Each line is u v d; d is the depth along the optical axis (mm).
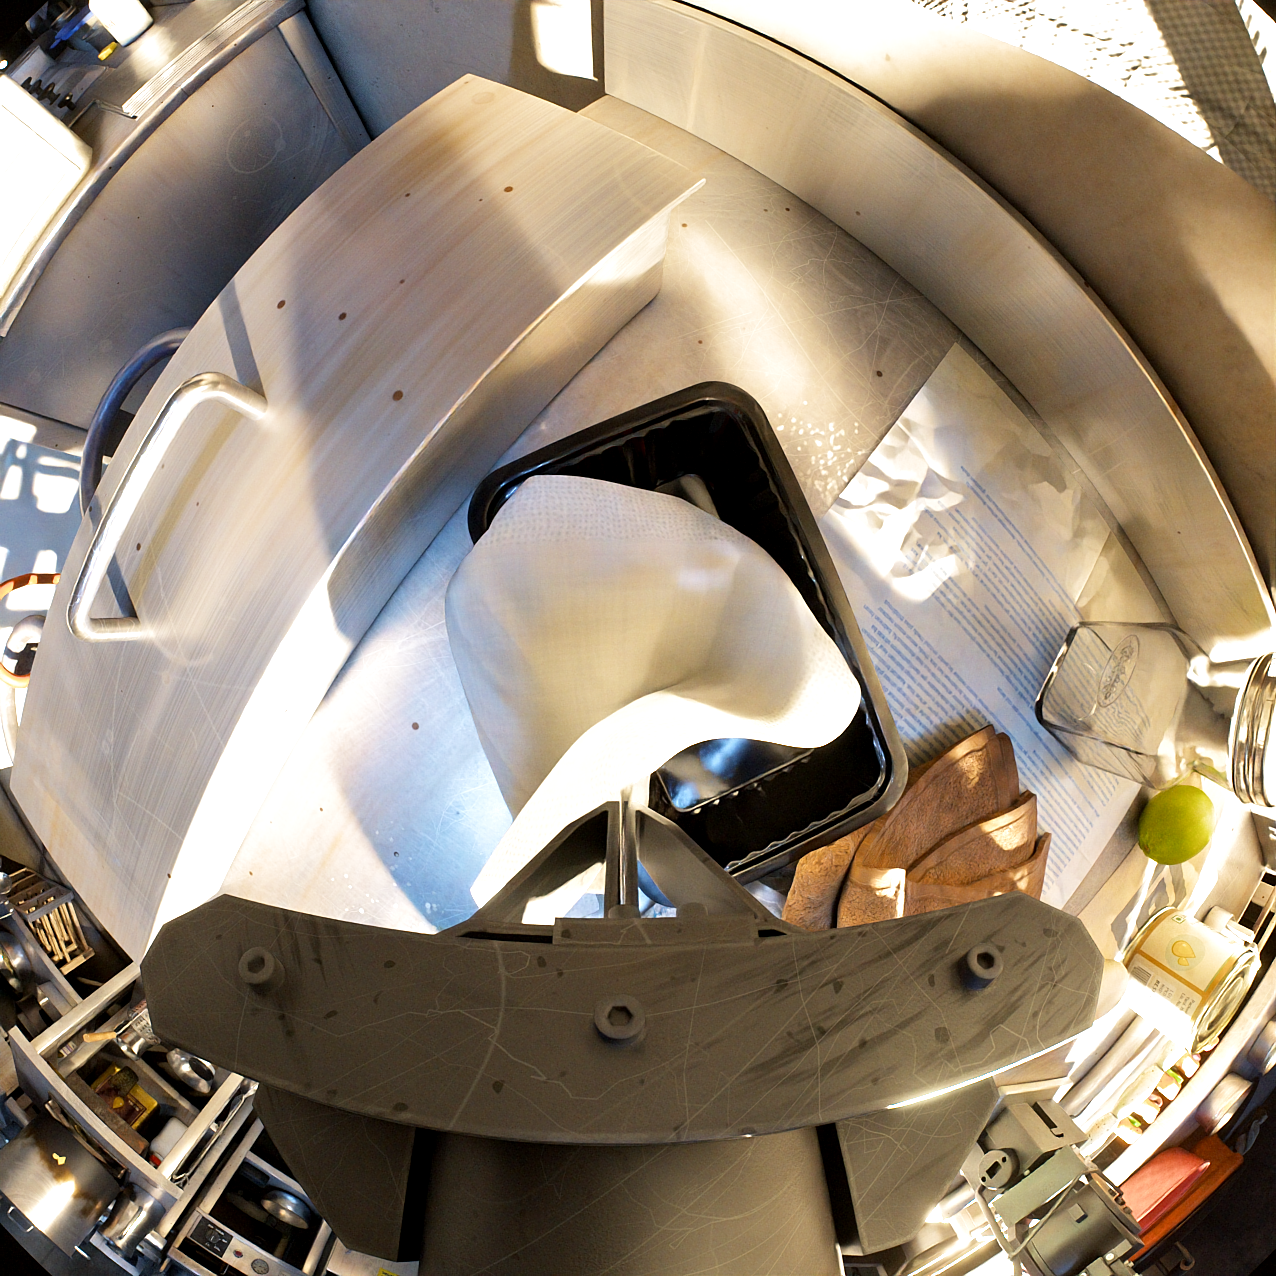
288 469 155
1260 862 302
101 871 155
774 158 222
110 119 163
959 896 224
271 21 181
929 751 261
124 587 152
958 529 256
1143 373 168
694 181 157
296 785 244
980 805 240
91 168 169
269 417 153
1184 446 175
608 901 75
